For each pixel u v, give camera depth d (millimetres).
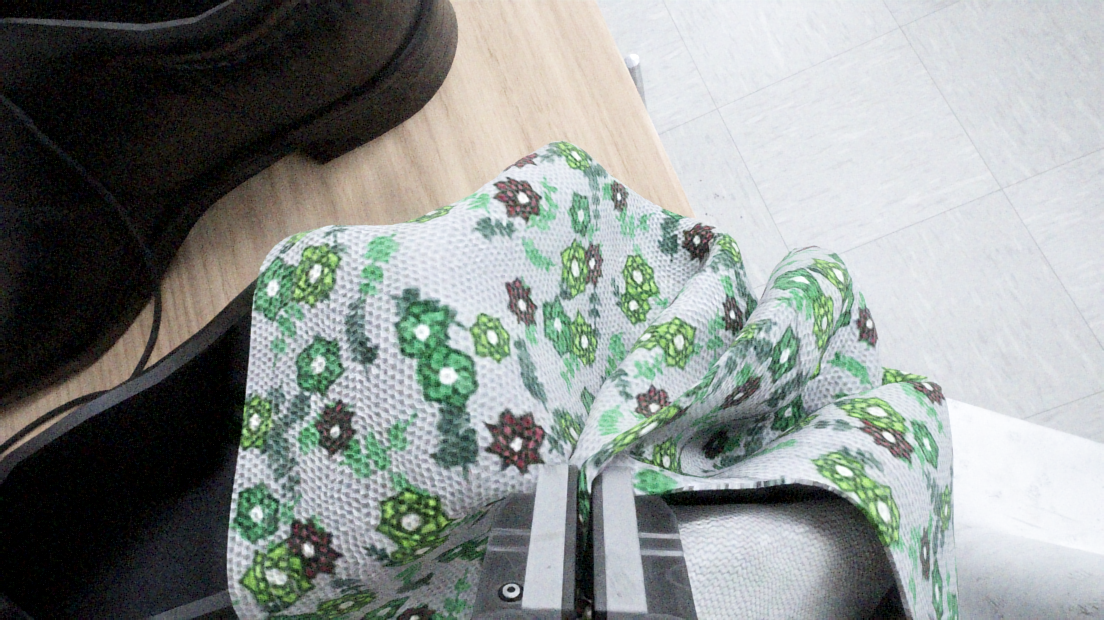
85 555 235
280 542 145
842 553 149
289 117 240
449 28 260
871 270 1001
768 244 1045
